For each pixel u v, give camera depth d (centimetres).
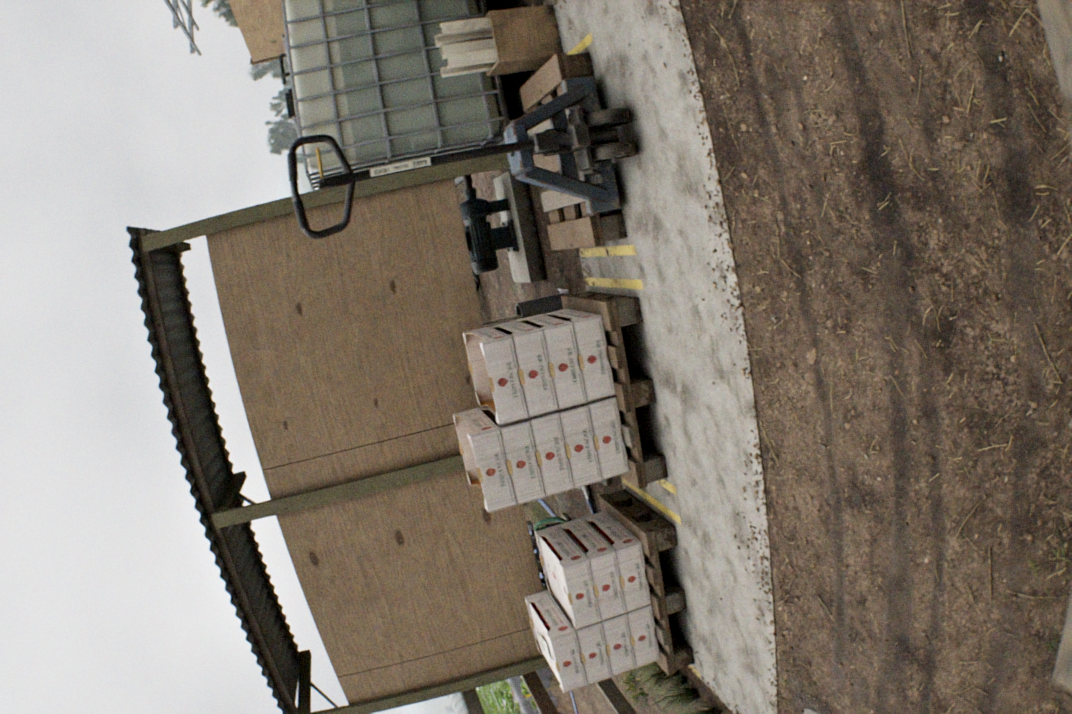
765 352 201.9
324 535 324.8
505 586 354.5
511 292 503.3
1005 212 105.1
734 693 272.2
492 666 357.6
